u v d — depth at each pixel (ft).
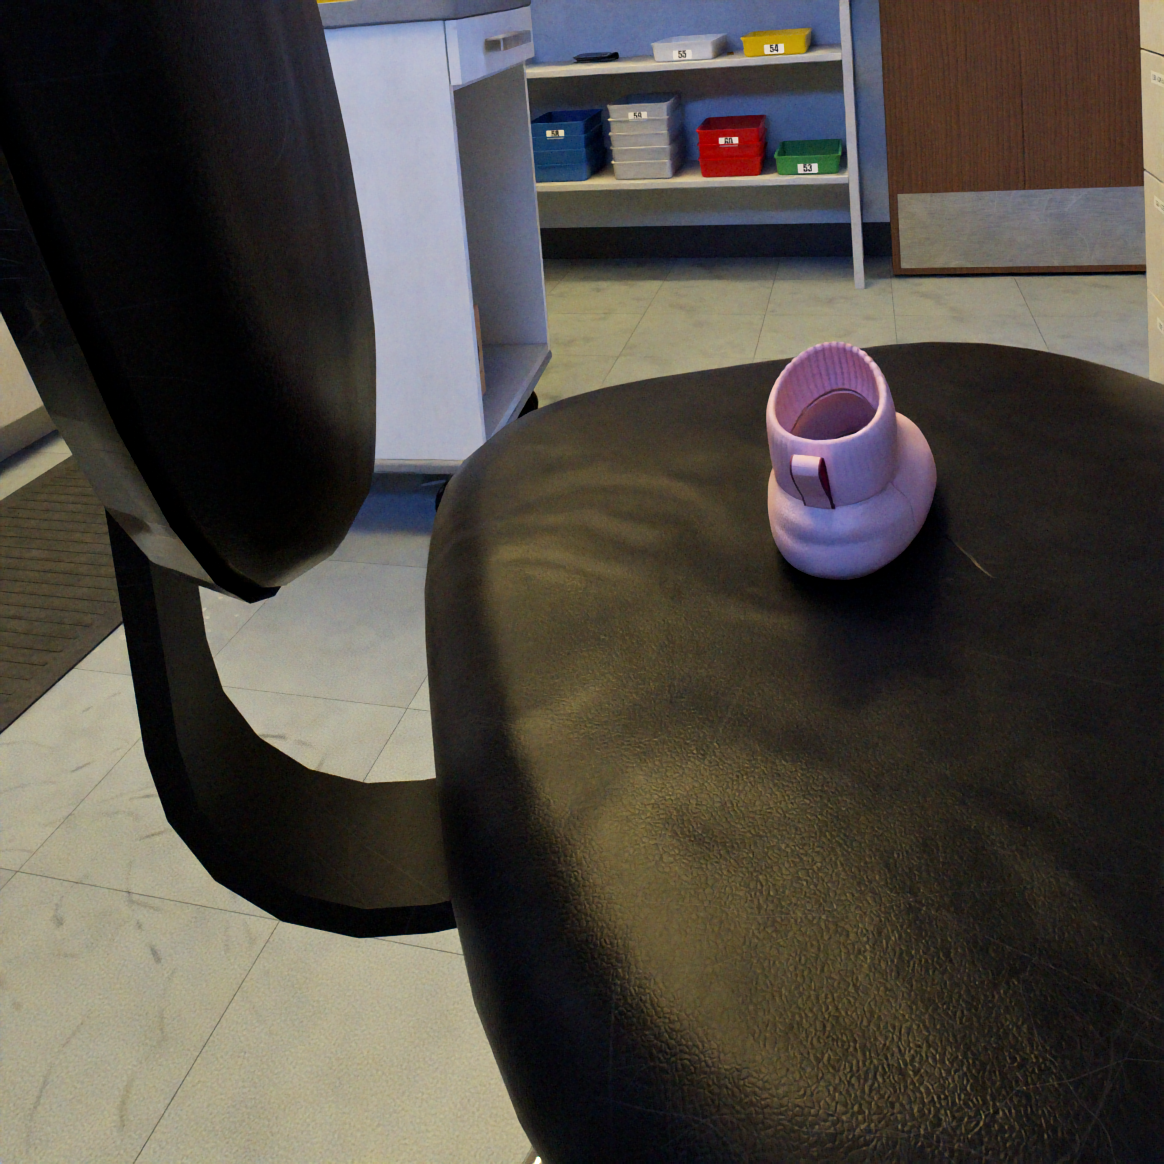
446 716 1.116
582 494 1.481
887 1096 0.672
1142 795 0.877
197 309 0.596
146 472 0.624
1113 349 7.435
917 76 9.209
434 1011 3.037
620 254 10.933
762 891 0.821
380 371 5.586
